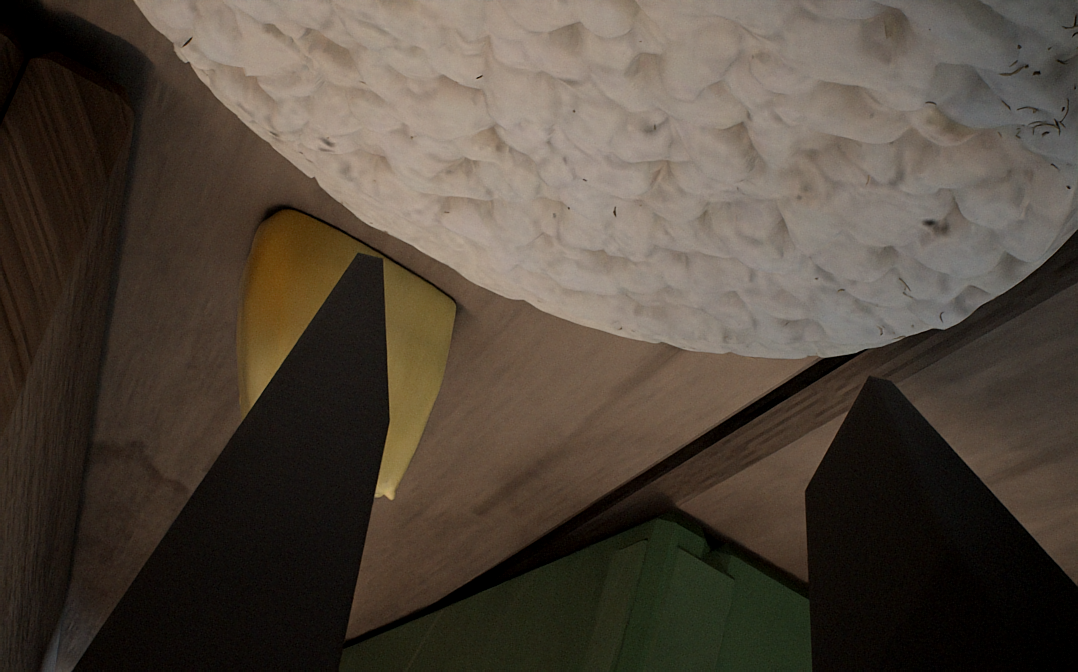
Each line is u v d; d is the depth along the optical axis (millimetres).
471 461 241
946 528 87
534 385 211
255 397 191
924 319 141
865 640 95
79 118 171
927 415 179
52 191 168
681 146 135
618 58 127
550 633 248
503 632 267
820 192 132
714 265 148
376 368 84
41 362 172
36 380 174
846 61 116
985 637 83
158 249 218
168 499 317
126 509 335
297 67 146
